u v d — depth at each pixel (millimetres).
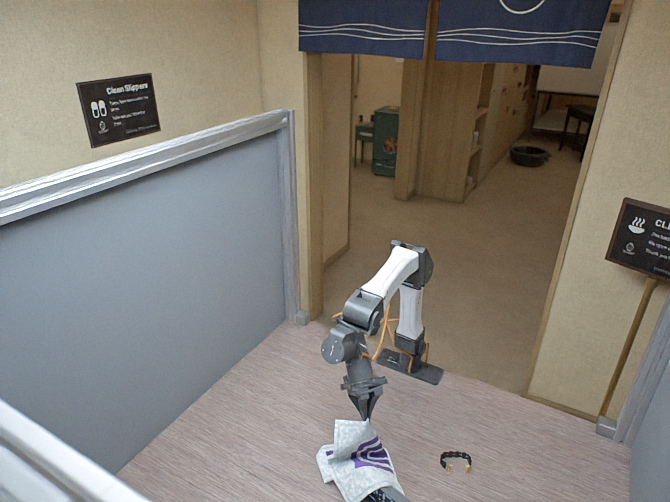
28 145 1481
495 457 1146
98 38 1594
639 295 1869
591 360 2082
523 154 5672
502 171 5579
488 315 2987
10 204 717
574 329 2064
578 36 1539
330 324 2893
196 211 1128
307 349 1500
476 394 1331
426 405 1293
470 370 2536
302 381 1373
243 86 2271
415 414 1264
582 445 1178
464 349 2690
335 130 3151
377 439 1081
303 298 2867
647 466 986
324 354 975
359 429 1032
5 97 1393
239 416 1255
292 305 1590
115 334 1002
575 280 1975
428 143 4591
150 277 1050
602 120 1693
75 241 870
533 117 6600
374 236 3995
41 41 1441
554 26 1589
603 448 1171
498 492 1063
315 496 1052
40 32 1433
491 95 4646
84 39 1554
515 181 5264
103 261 933
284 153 1346
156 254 1049
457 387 1355
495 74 4579
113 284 967
